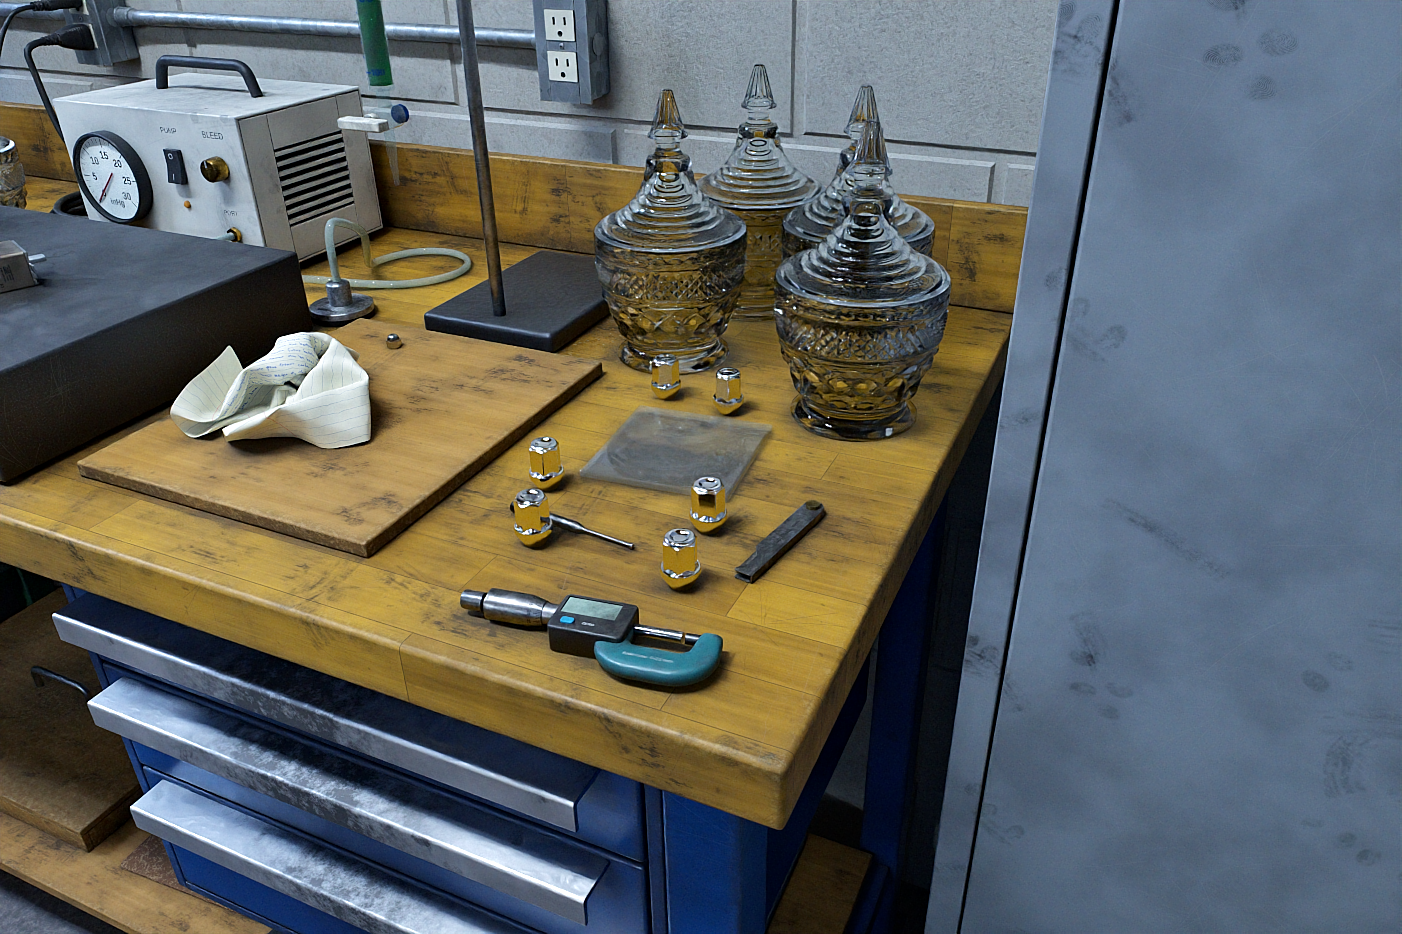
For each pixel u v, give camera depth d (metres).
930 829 1.404
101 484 0.732
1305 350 0.490
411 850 0.699
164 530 0.680
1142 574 0.577
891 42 0.963
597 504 0.702
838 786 1.439
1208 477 0.537
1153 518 0.559
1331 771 0.584
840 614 0.595
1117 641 0.603
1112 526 0.571
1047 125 0.491
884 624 1.136
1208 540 0.552
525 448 0.772
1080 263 0.514
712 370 0.889
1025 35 0.914
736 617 0.594
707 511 0.657
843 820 1.466
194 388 0.764
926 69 0.961
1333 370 0.489
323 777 0.732
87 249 0.940
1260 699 0.582
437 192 1.209
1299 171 0.457
